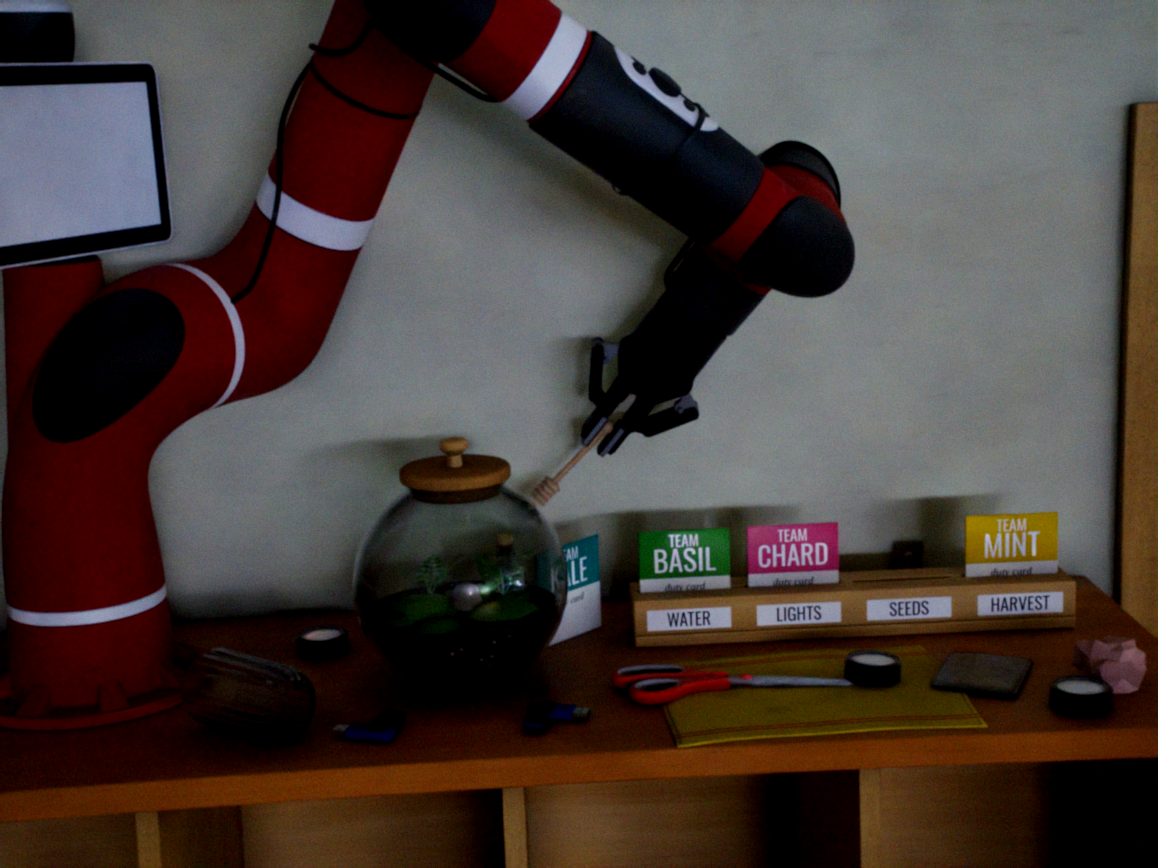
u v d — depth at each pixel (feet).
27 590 5.128
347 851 6.127
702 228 4.836
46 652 5.150
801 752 4.745
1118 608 5.757
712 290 5.393
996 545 5.607
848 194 5.815
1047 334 5.946
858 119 5.765
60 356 4.911
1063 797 6.208
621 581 6.059
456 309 5.833
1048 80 5.769
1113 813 5.768
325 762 4.740
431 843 6.136
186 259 5.758
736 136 5.757
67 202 5.041
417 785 4.713
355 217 5.330
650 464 5.976
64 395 4.883
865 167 5.799
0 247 4.828
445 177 5.741
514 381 5.893
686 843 6.181
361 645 5.666
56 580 5.092
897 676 5.114
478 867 6.163
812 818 5.671
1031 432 6.015
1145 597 6.095
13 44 4.874
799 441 5.984
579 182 5.764
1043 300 5.921
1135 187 5.796
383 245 5.777
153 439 5.062
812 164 5.284
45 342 5.040
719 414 5.951
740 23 5.683
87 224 5.116
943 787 6.181
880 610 5.535
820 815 5.510
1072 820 6.200
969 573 5.623
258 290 5.264
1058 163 5.827
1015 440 6.018
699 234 4.861
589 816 6.143
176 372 4.965
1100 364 5.976
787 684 5.134
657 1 5.656
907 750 4.757
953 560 6.098
